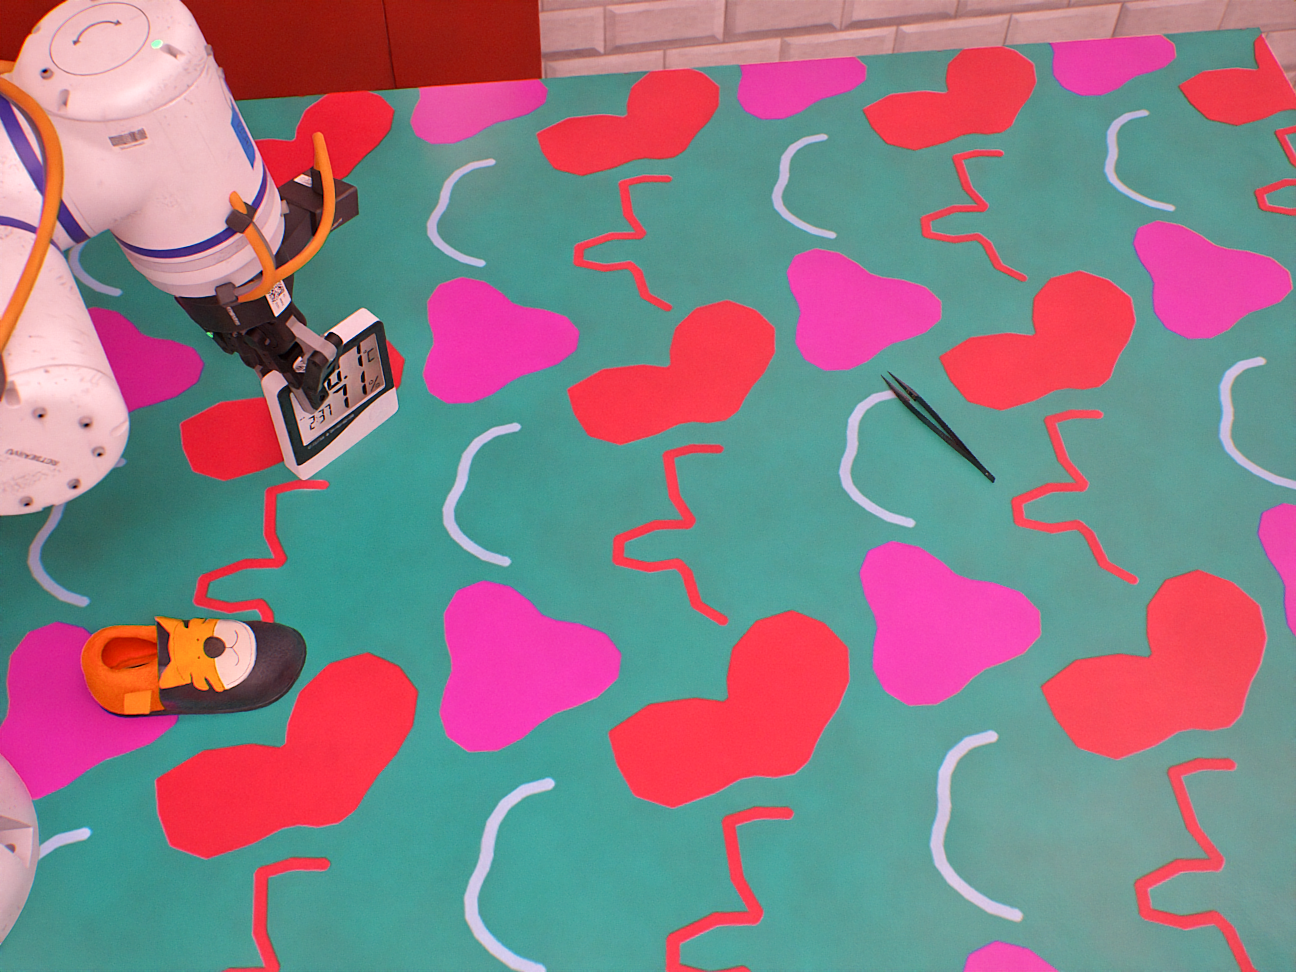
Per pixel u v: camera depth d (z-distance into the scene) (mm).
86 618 1105
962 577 1132
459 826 1014
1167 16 2024
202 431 1206
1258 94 1454
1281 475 1190
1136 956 967
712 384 1239
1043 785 1035
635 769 1039
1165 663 1091
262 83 1627
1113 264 1322
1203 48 1494
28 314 756
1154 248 1333
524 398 1228
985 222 1350
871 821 1019
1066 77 1466
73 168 831
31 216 820
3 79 818
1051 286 1306
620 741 1051
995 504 1171
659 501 1170
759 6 1899
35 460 761
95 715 1059
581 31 1884
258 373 1098
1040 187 1377
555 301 1290
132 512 1160
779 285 1303
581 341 1264
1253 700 1075
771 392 1234
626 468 1188
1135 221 1353
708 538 1151
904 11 1943
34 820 1003
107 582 1123
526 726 1057
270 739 1050
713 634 1102
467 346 1260
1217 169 1393
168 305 1283
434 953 964
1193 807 1027
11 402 730
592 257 1321
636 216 1350
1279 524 1163
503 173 1381
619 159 1393
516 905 983
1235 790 1034
